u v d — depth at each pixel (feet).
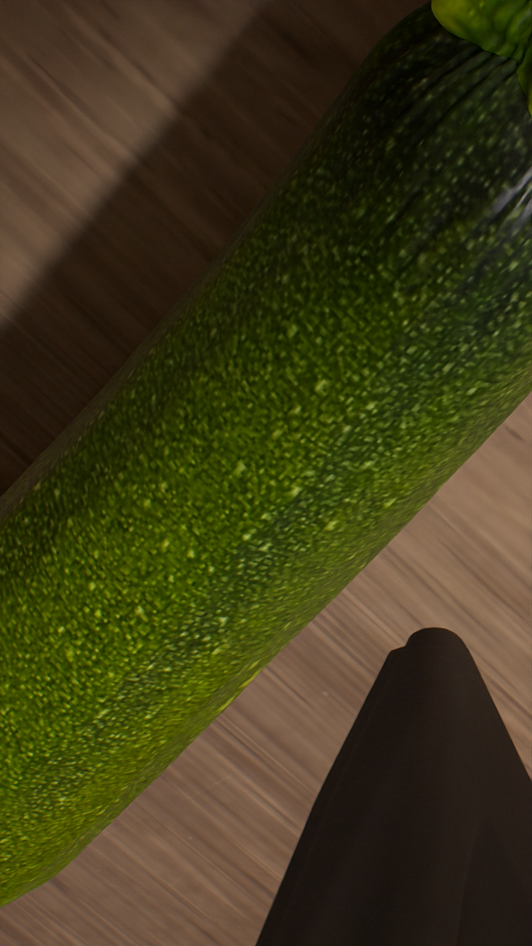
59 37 0.932
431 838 0.324
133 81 0.936
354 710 1.144
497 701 1.114
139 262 0.996
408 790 0.334
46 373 1.052
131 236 0.988
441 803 0.335
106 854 1.270
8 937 1.345
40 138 0.967
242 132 0.939
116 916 1.305
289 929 0.310
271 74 0.917
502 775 0.375
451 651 0.378
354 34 0.896
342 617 1.104
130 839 1.256
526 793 0.386
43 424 1.073
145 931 1.307
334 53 0.904
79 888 1.297
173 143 0.951
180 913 1.288
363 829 0.328
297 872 0.329
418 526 1.054
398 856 0.317
